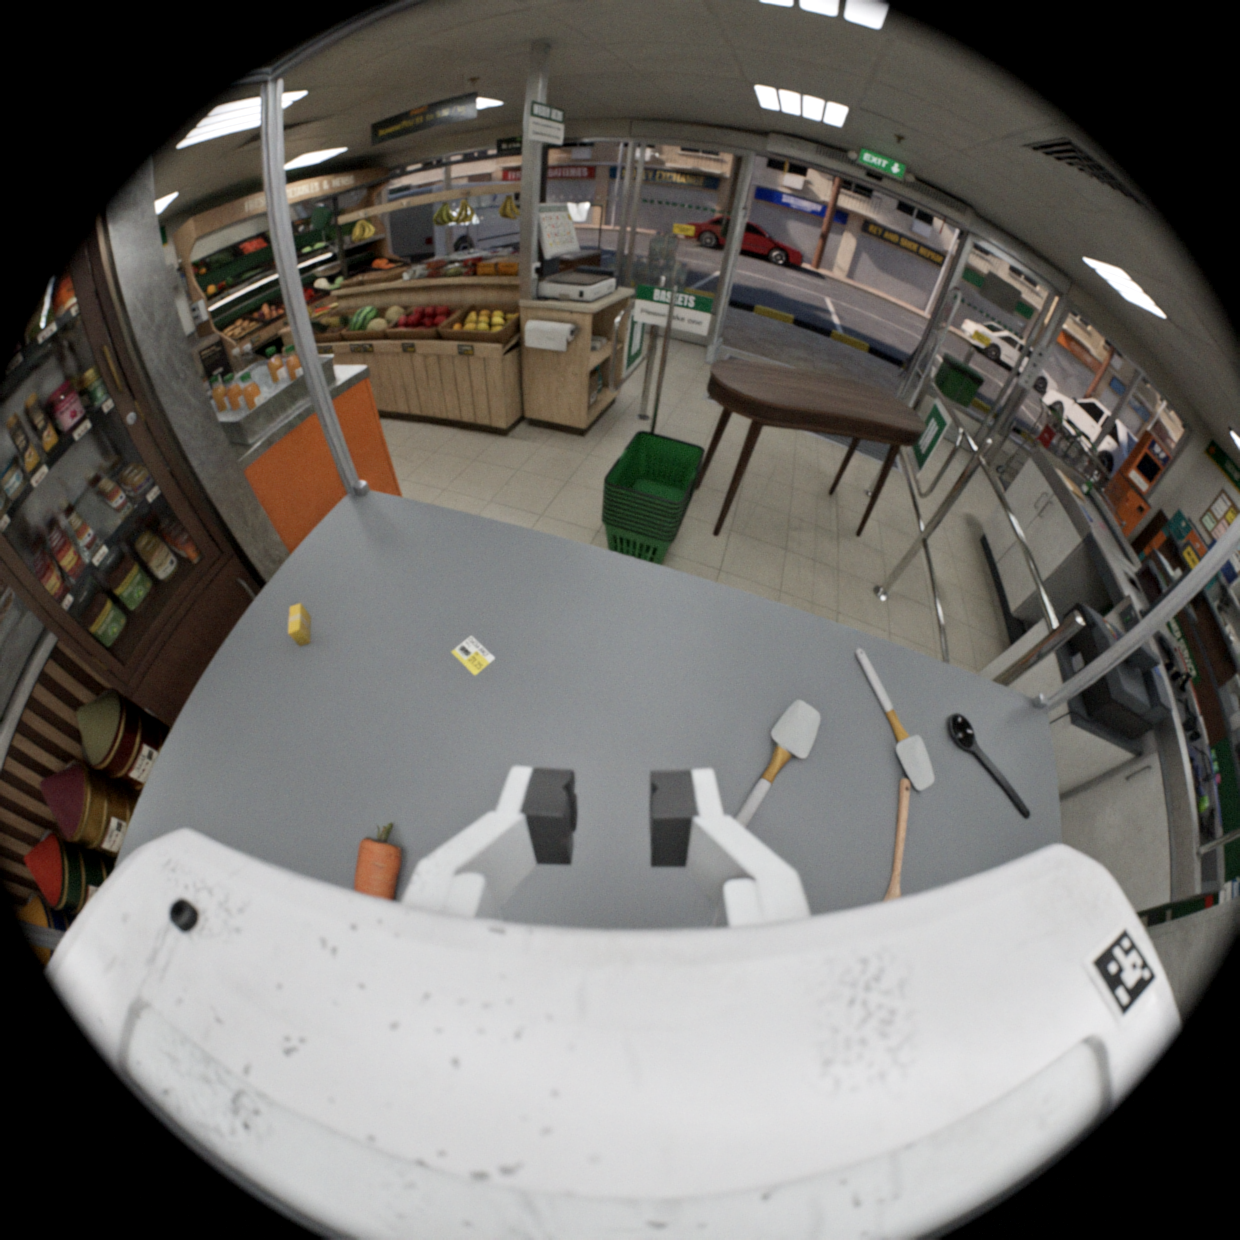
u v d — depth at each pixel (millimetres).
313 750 536
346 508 831
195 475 660
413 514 832
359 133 1295
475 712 611
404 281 1907
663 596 768
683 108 1528
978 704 704
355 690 602
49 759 384
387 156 2283
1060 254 1200
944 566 2218
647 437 1807
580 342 1942
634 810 557
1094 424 4797
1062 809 1142
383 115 1089
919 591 2052
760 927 50
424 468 2198
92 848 426
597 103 1541
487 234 6359
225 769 483
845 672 716
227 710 538
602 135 2135
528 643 686
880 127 939
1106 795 918
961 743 644
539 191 1312
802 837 549
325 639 645
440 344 1927
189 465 633
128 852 335
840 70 501
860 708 677
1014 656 1265
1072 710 877
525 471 2231
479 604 719
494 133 2151
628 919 473
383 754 554
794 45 417
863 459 2793
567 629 709
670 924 473
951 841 545
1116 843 770
